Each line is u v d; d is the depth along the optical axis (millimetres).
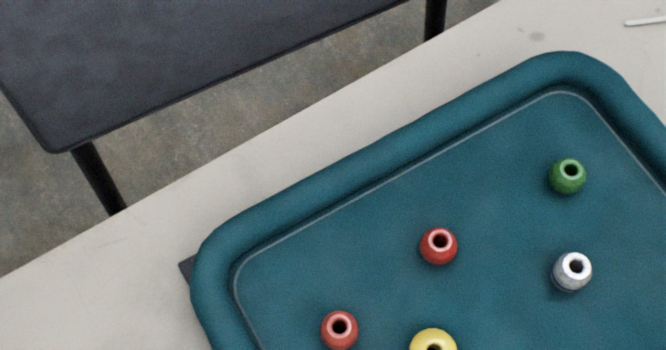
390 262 420
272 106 1321
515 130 451
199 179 452
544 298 409
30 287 427
